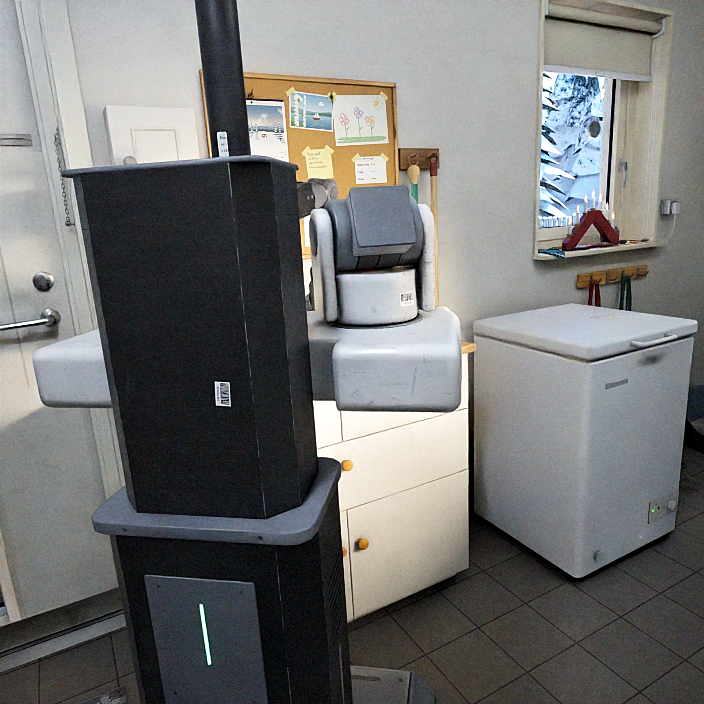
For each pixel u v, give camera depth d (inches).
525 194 86.56
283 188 23.16
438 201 78.83
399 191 29.85
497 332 77.17
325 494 26.27
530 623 66.77
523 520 78.91
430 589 73.73
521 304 90.72
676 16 95.53
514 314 84.13
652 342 66.58
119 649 66.33
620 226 106.80
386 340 27.65
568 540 71.91
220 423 23.56
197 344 22.81
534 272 90.76
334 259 30.93
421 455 65.44
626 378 68.41
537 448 74.08
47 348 30.39
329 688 26.92
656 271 106.57
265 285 22.41
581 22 87.85
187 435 24.01
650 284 106.44
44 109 56.57
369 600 65.84
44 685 61.70
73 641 67.83
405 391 26.70
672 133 101.00
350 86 68.57
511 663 61.11
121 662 64.34
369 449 61.55
